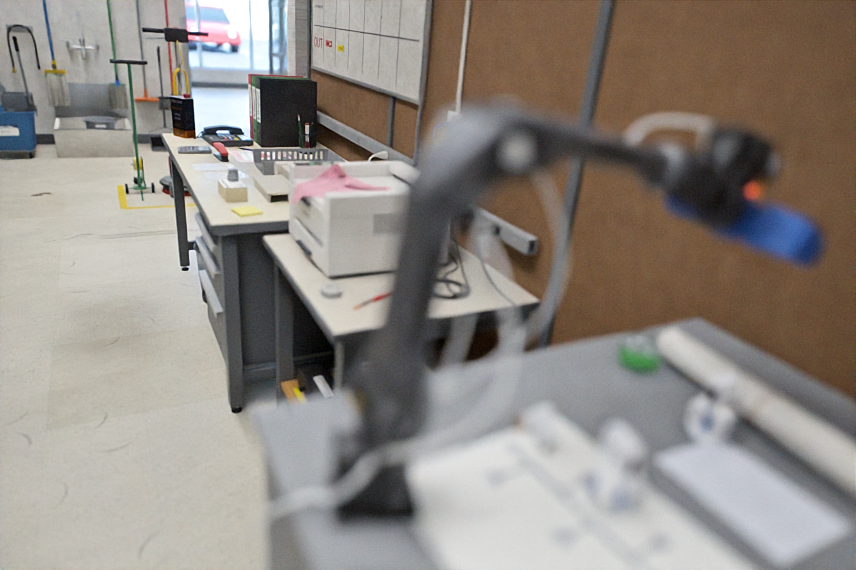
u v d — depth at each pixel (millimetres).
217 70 10500
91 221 3915
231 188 2077
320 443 749
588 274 1493
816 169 984
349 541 613
